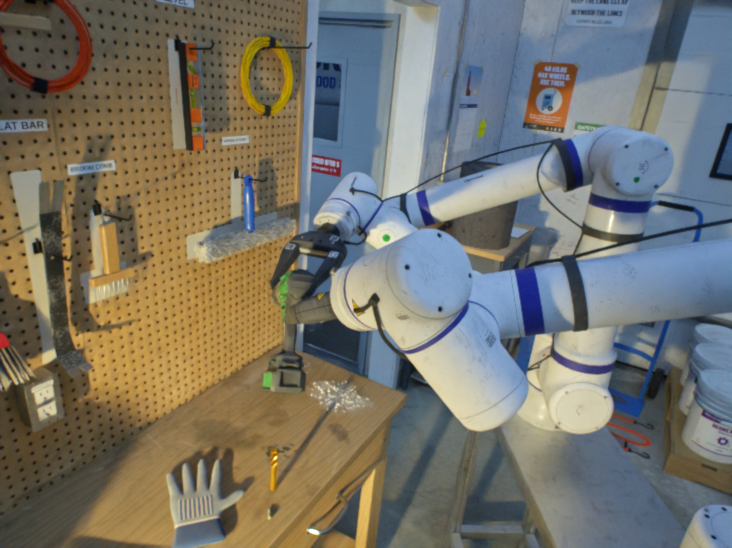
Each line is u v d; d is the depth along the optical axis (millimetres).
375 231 1222
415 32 2301
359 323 644
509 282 703
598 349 1243
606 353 1255
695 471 2527
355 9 2541
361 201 1212
